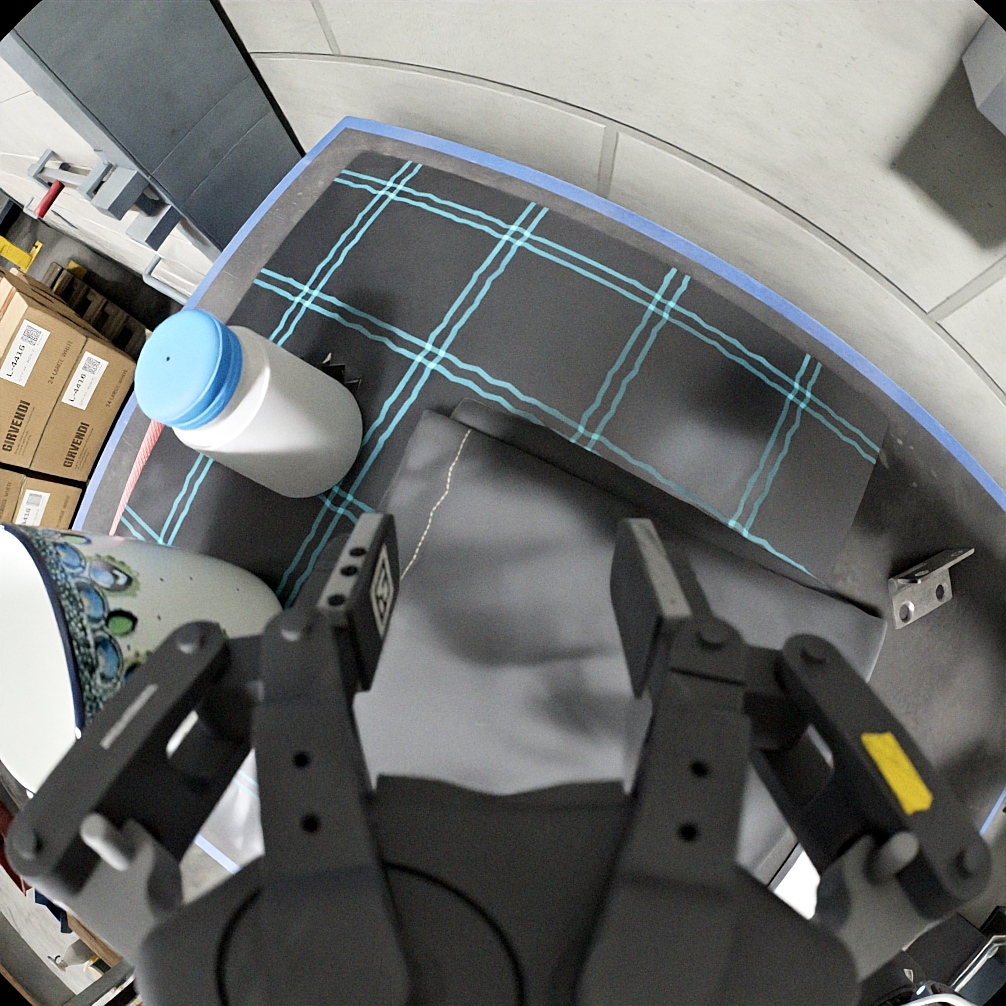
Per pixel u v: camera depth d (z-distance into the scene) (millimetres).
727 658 74
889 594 215
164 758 58
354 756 58
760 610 211
